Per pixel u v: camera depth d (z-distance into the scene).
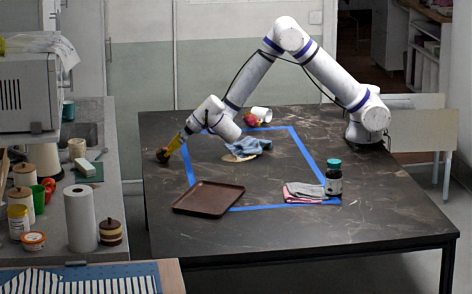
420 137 5.509
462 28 5.898
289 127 4.773
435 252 4.983
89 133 4.292
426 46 7.792
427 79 7.833
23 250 2.857
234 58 5.591
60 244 2.933
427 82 7.841
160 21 5.371
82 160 3.648
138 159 5.553
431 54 7.661
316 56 4.152
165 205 3.659
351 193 3.896
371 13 9.871
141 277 2.756
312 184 3.982
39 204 3.143
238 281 4.538
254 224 3.526
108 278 2.734
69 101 4.351
